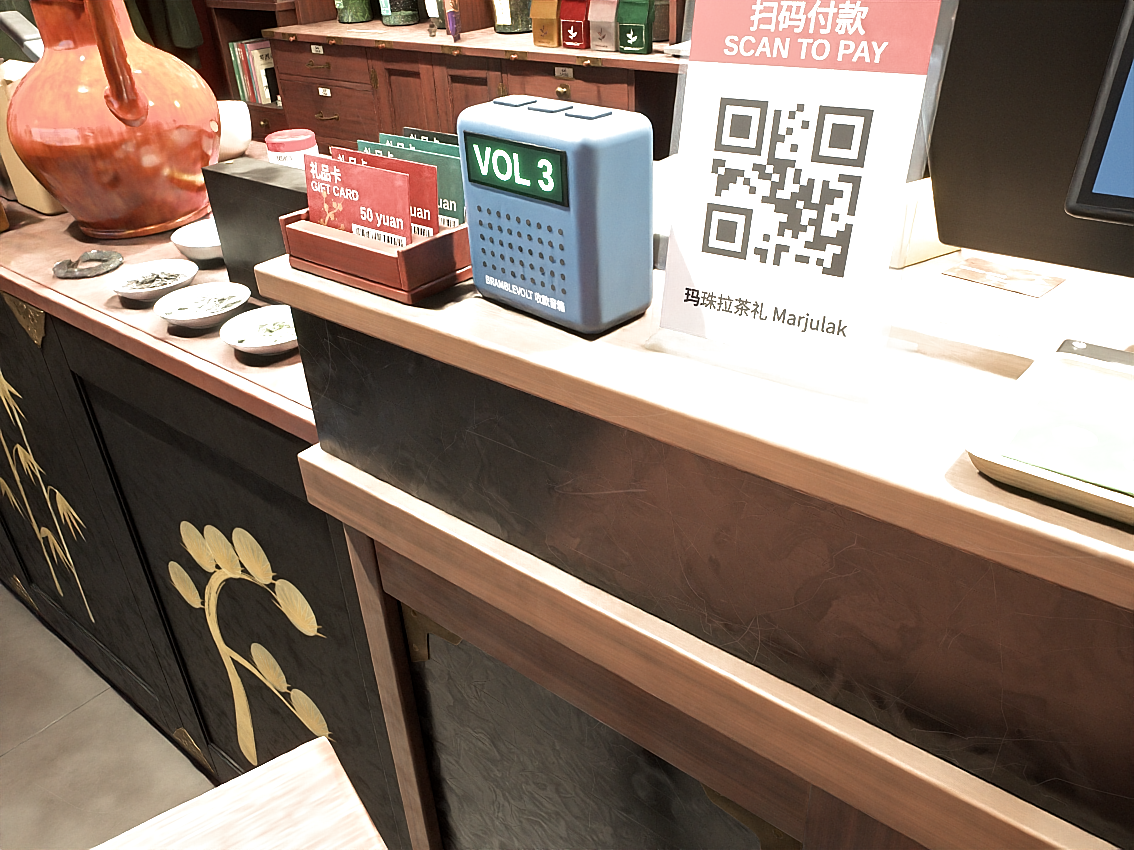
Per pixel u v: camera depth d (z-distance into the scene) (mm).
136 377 913
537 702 589
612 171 386
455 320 446
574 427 424
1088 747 320
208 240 1082
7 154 1236
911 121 324
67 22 1032
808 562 367
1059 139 460
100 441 1080
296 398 747
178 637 1231
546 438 441
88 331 938
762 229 366
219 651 1140
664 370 390
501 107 417
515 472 469
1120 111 370
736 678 410
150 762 1501
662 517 412
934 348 395
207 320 858
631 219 405
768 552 379
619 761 556
